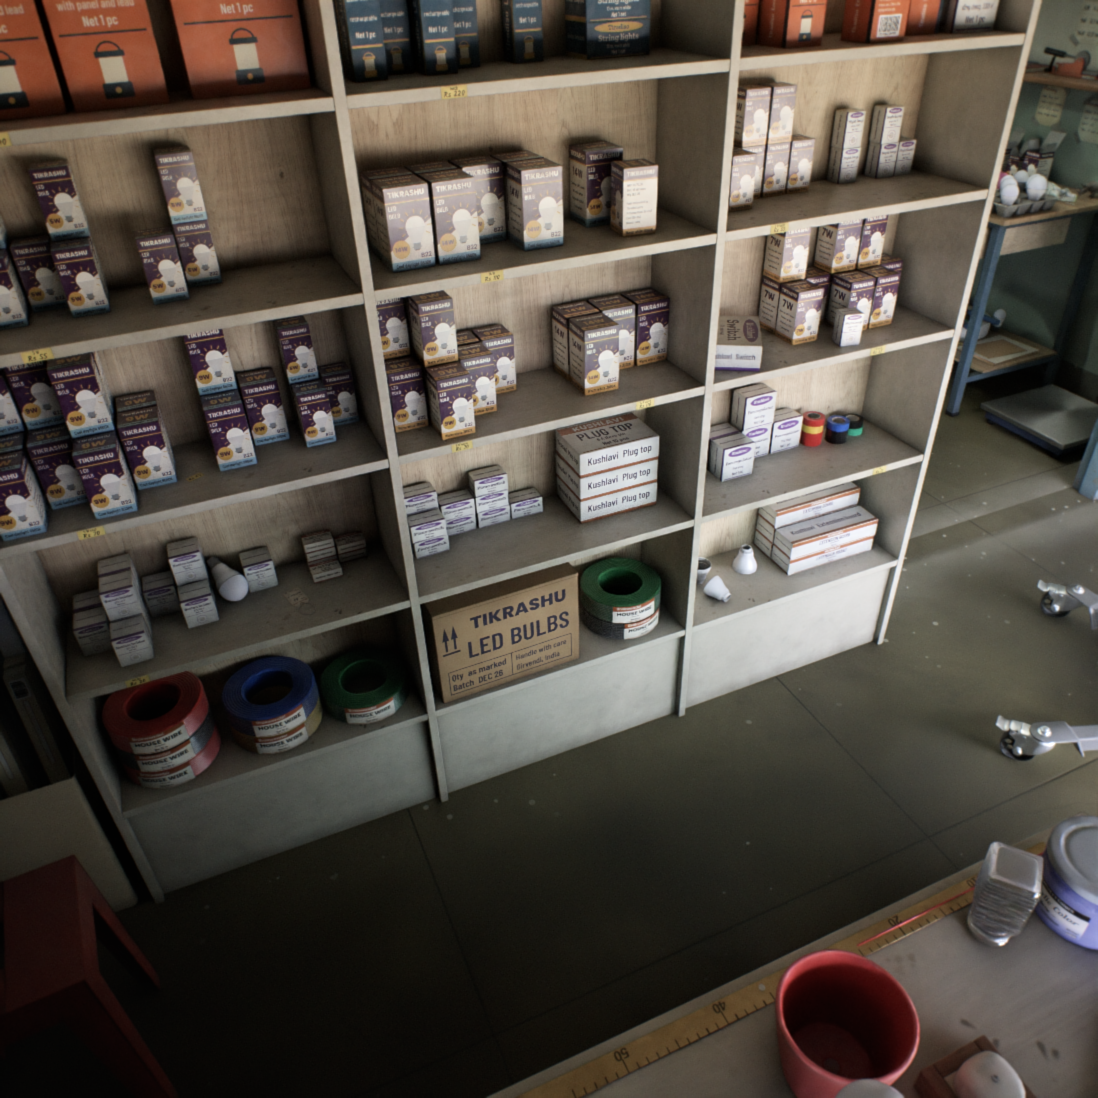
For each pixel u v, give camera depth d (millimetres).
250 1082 1585
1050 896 819
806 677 2393
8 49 1123
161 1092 1495
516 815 2052
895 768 2125
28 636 1449
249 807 1876
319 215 1511
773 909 1832
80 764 1715
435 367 1581
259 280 1447
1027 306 3822
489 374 1643
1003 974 797
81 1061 1623
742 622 2221
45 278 1338
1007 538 2893
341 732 1881
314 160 1462
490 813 2059
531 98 1550
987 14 1637
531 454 1953
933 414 2073
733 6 1375
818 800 2056
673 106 1599
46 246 1316
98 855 1769
